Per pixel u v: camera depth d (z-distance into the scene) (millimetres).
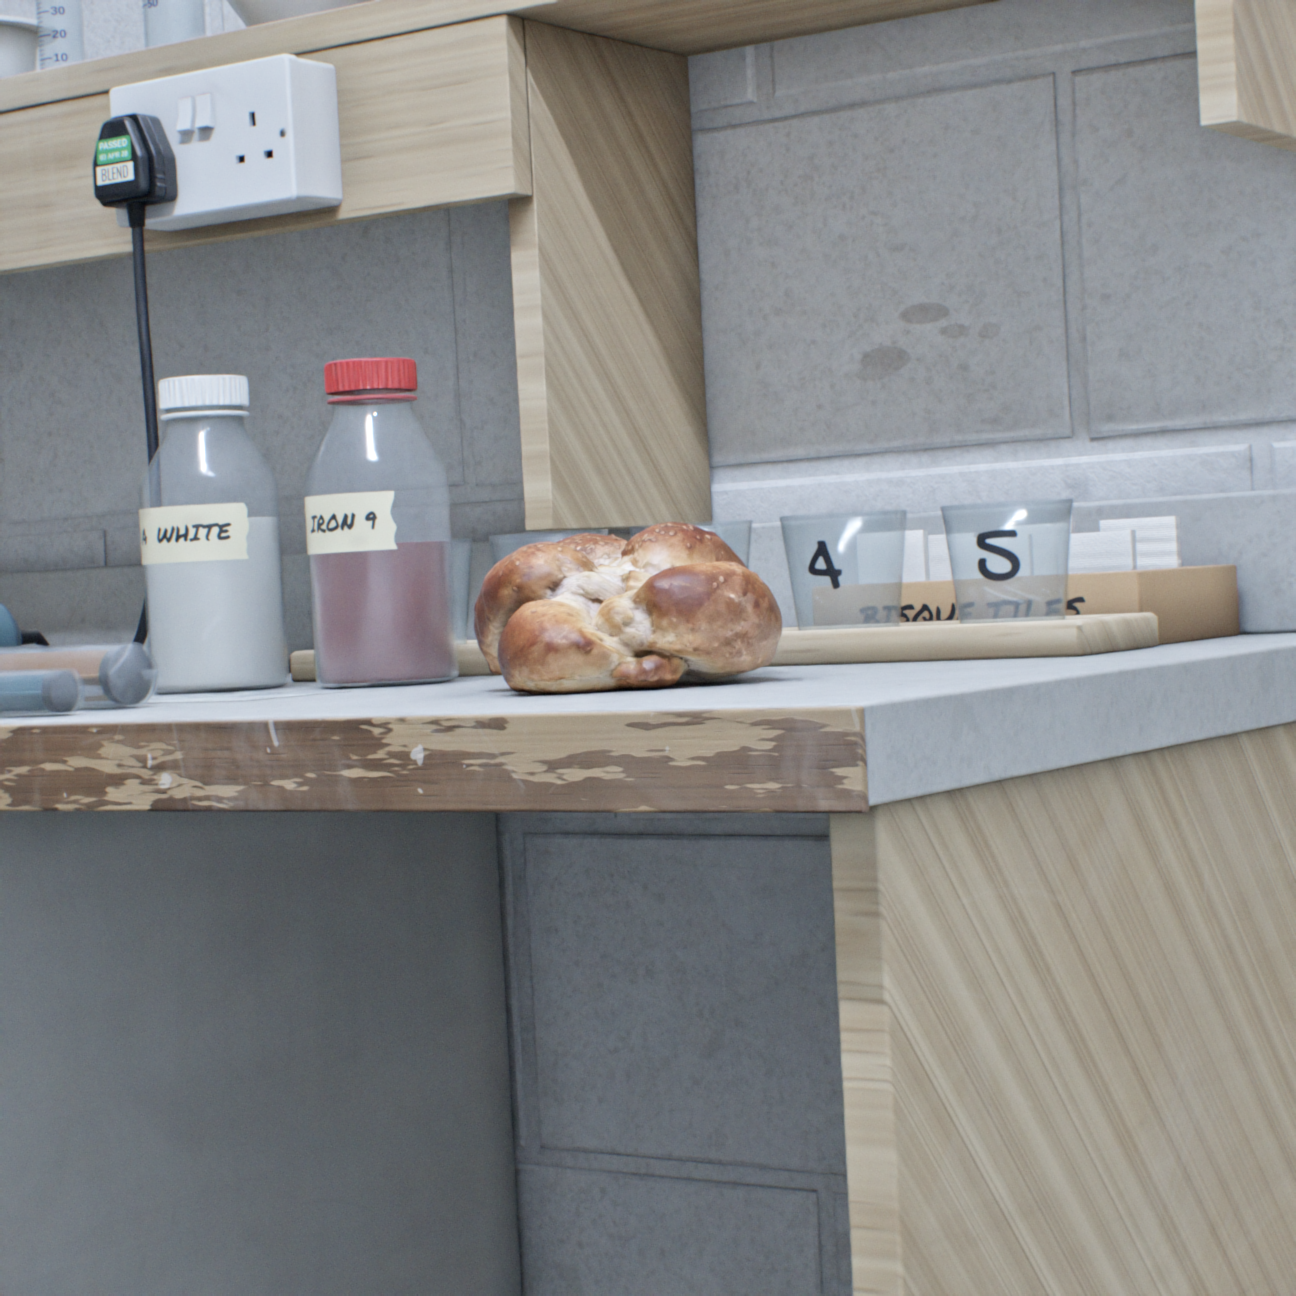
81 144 1780
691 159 1752
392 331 1902
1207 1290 1268
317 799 1141
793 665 1431
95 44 2041
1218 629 1514
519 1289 1867
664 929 1802
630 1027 1821
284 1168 1674
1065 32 1614
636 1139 1824
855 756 999
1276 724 1340
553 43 1630
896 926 1032
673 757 1043
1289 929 1366
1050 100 1621
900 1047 1032
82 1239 1533
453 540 1881
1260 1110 1328
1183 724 1243
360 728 1127
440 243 1875
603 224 1668
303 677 1606
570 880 1842
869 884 1027
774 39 1711
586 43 1658
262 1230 1656
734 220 1744
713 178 1751
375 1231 1743
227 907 1638
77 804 1218
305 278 1942
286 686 1542
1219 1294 1279
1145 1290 1211
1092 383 1615
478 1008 1838
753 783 1024
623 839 1816
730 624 1209
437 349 1881
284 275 1952
